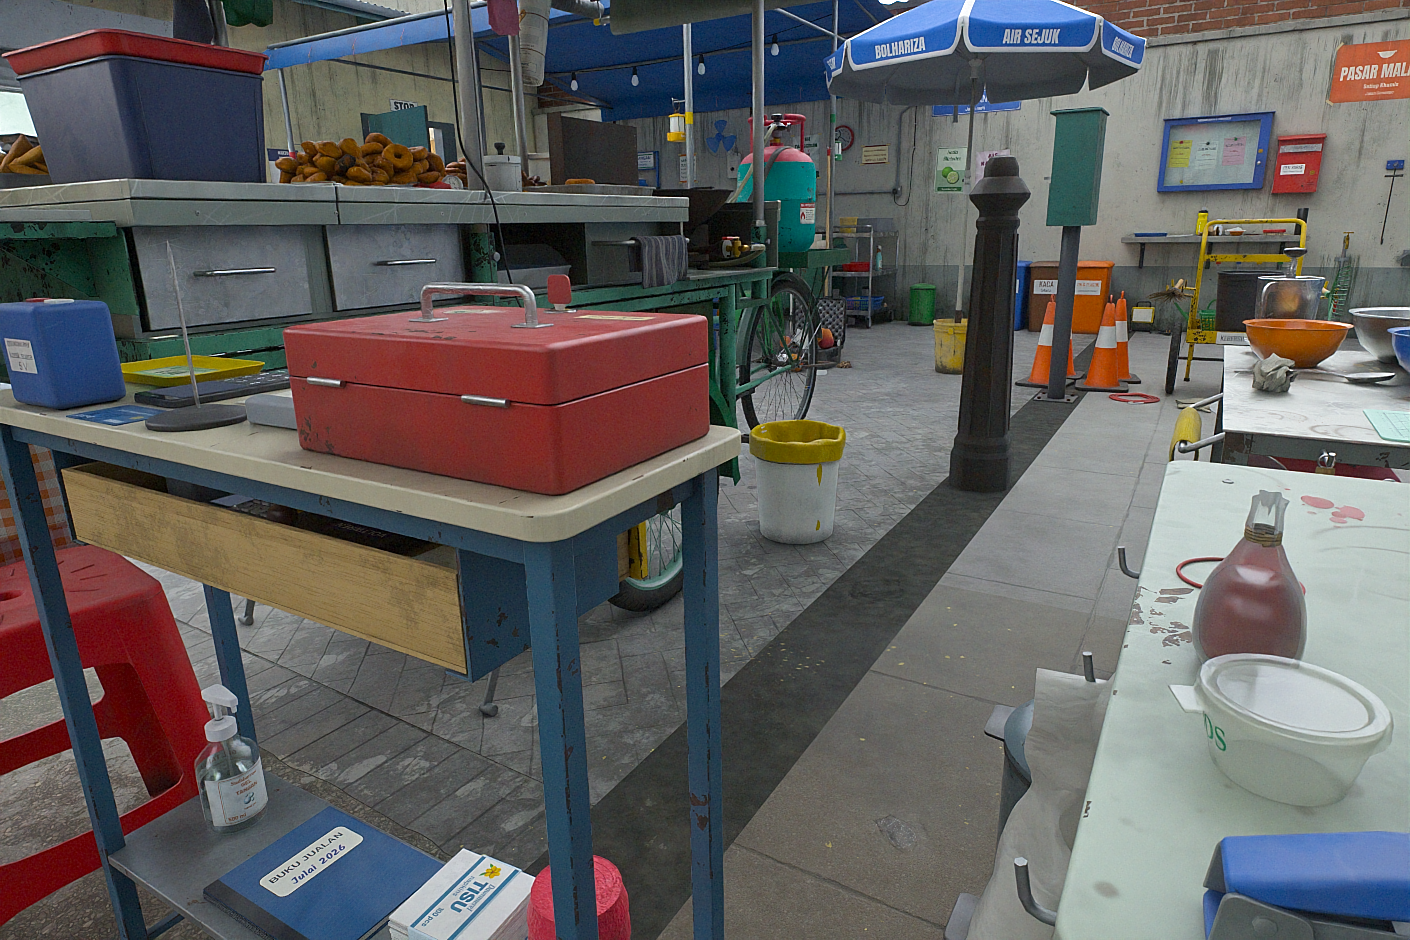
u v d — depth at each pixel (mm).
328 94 7883
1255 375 1250
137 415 743
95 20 6057
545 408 480
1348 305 6607
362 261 1413
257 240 1255
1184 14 6818
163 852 1009
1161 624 433
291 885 937
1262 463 1759
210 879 965
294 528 661
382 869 958
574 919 565
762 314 3694
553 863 562
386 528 584
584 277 1943
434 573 578
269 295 1281
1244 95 6626
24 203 1183
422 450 543
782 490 2546
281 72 6221
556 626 507
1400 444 949
